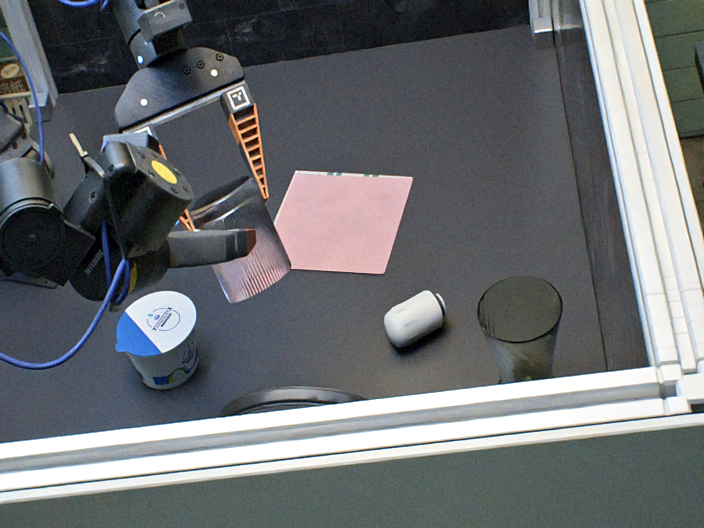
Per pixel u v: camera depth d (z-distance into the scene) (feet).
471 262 5.305
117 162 3.285
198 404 5.027
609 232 4.065
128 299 5.500
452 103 6.039
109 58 6.501
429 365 4.964
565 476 2.086
